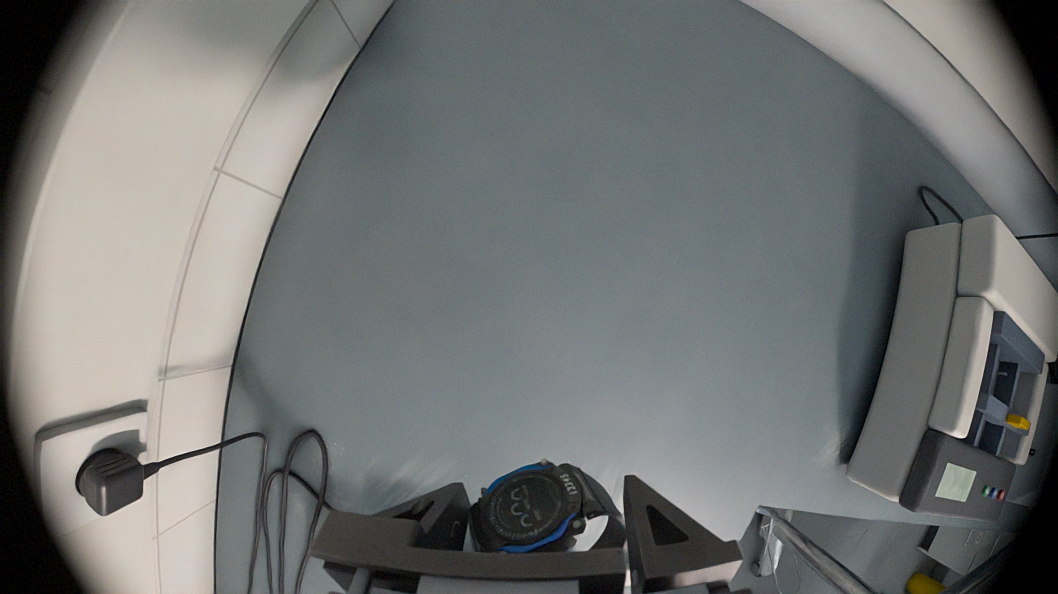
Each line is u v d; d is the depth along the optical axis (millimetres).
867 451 314
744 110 354
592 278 340
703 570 84
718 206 348
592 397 337
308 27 247
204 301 257
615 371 338
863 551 1272
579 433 335
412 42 340
